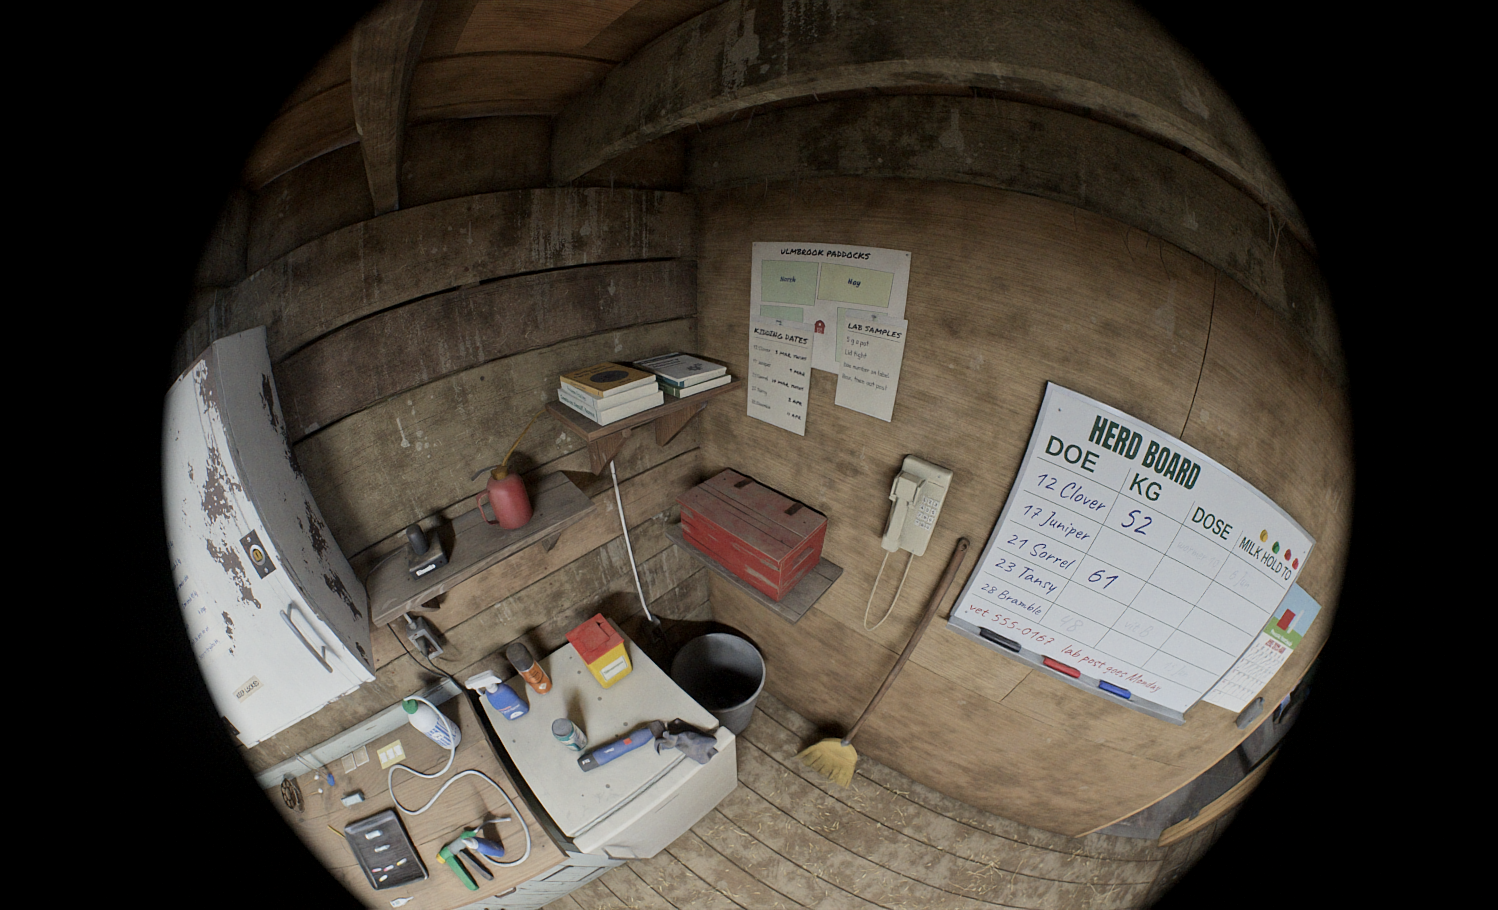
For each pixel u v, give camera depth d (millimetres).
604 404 671
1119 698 481
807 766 1317
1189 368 317
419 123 282
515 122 445
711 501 1014
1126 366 415
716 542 992
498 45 183
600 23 221
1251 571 223
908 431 765
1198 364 300
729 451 1174
